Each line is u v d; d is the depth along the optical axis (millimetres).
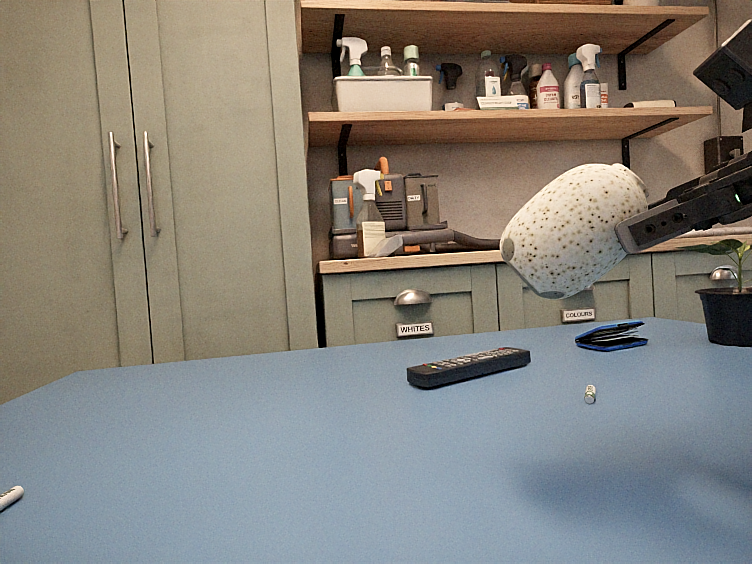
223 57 1083
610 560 243
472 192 1719
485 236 1730
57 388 746
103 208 1048
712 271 1288
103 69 1036
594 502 299
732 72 289
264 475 371
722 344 743
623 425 428
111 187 1043
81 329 1045
